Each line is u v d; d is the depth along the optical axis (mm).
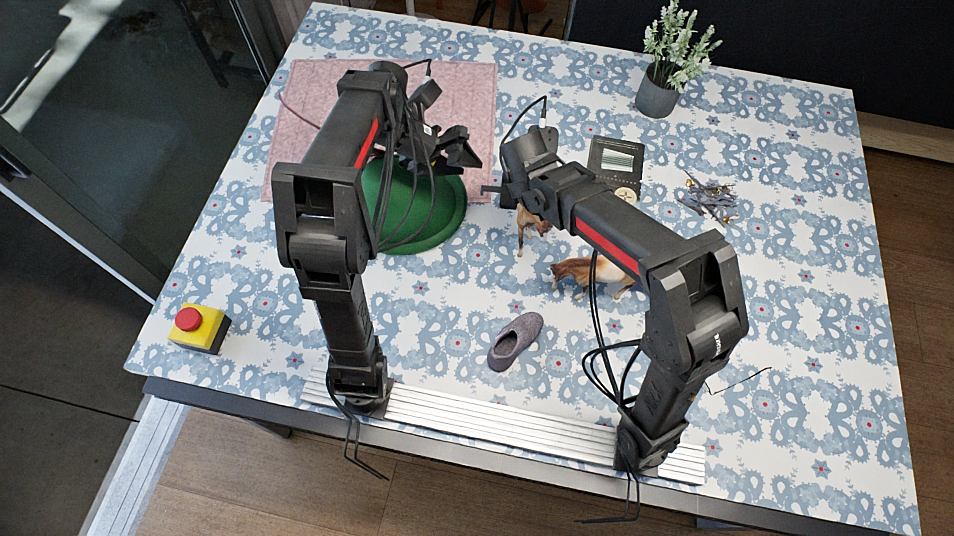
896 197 2077
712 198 1078
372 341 734
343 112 614
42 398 1651
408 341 927
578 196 612
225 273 978
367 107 625
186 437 1610
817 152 1139
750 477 836
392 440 854
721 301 519
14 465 1558
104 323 1769
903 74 1528
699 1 1449
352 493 1551
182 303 949
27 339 1737
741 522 809
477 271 991
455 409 856
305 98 1170
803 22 1436
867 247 1034
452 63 1228
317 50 1245
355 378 748
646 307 966
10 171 930
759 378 910
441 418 849
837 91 1225
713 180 1098
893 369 921
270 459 1588
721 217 1053
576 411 878
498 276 987
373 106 632
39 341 1735
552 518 1532
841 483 834
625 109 1181
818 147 1146
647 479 832
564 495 1561
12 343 1729
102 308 1793
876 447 860
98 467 1564
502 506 1544
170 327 928
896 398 898
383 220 631
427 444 853
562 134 1144
